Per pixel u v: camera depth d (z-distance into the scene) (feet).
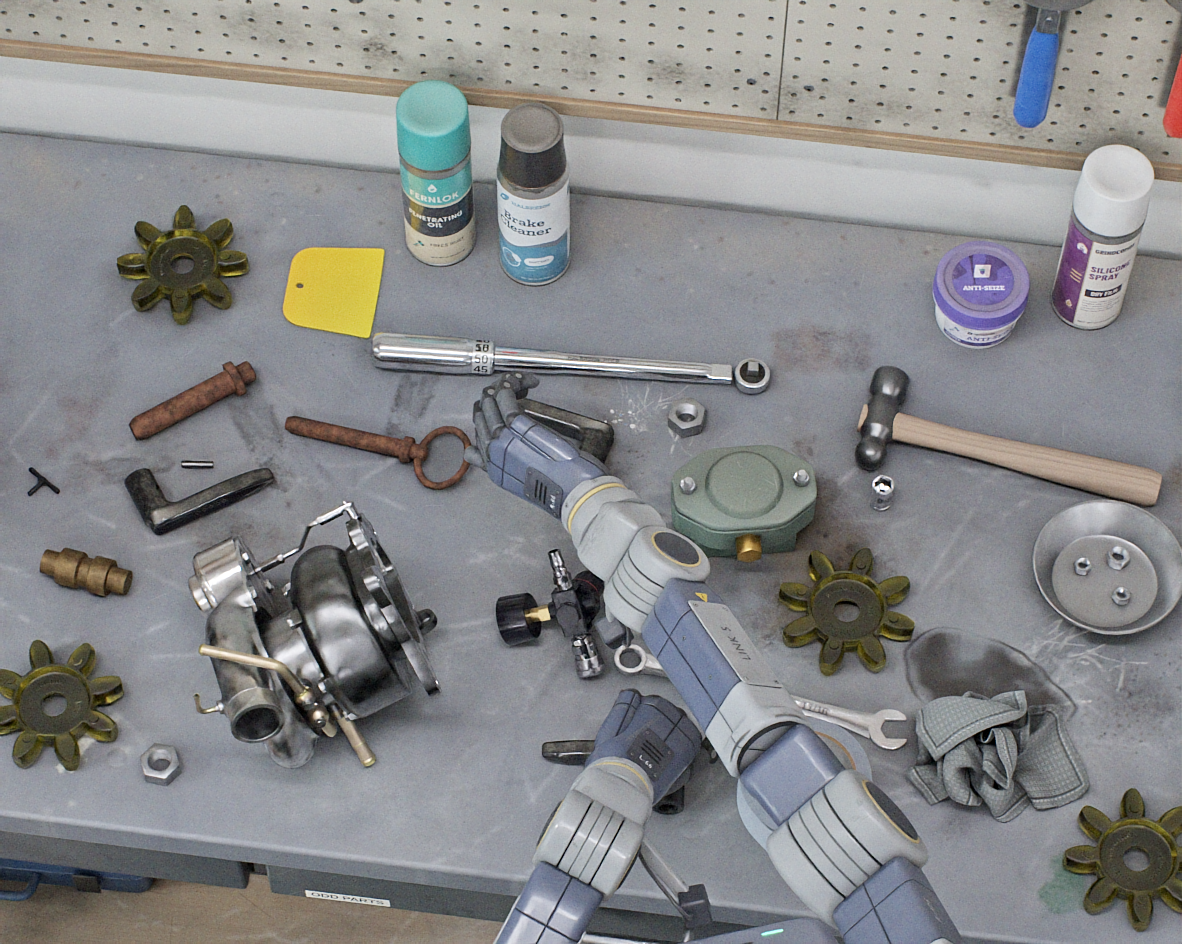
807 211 9.469
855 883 7.232
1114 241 8.811
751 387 9.069
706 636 7.671
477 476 8.979
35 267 9.346
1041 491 8.946
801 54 8.674
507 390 8.261
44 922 10.591
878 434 8.942
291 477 8.981
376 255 9.351
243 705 8.038
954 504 8.926
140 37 9.020
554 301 9.276
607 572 8.031
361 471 8.990
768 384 9.108
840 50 8.634
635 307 9.264
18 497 8.953
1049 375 9.140
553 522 8.903
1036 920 8.295
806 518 8.729
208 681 8.658
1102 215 8.716
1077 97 8.670
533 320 9.243
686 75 8.829
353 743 8.469
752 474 8.670
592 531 8.025
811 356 9.176
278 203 9.456
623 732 8.011
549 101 8.994
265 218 9.430
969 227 9.426
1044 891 8.336
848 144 8.977
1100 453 9.008
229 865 8.819
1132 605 8.714
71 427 9.068
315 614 8.153
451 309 9.263
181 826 8.442
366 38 8.880
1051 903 8.319
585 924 7.514
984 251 9.126
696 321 9.238
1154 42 8.414
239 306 9.273
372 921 10.589
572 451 8.140
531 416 9.006
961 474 8.975
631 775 7.804
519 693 8.636
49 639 8.725
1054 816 8.444
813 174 9.299
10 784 8.506
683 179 9.412
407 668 8.479
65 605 8.778
